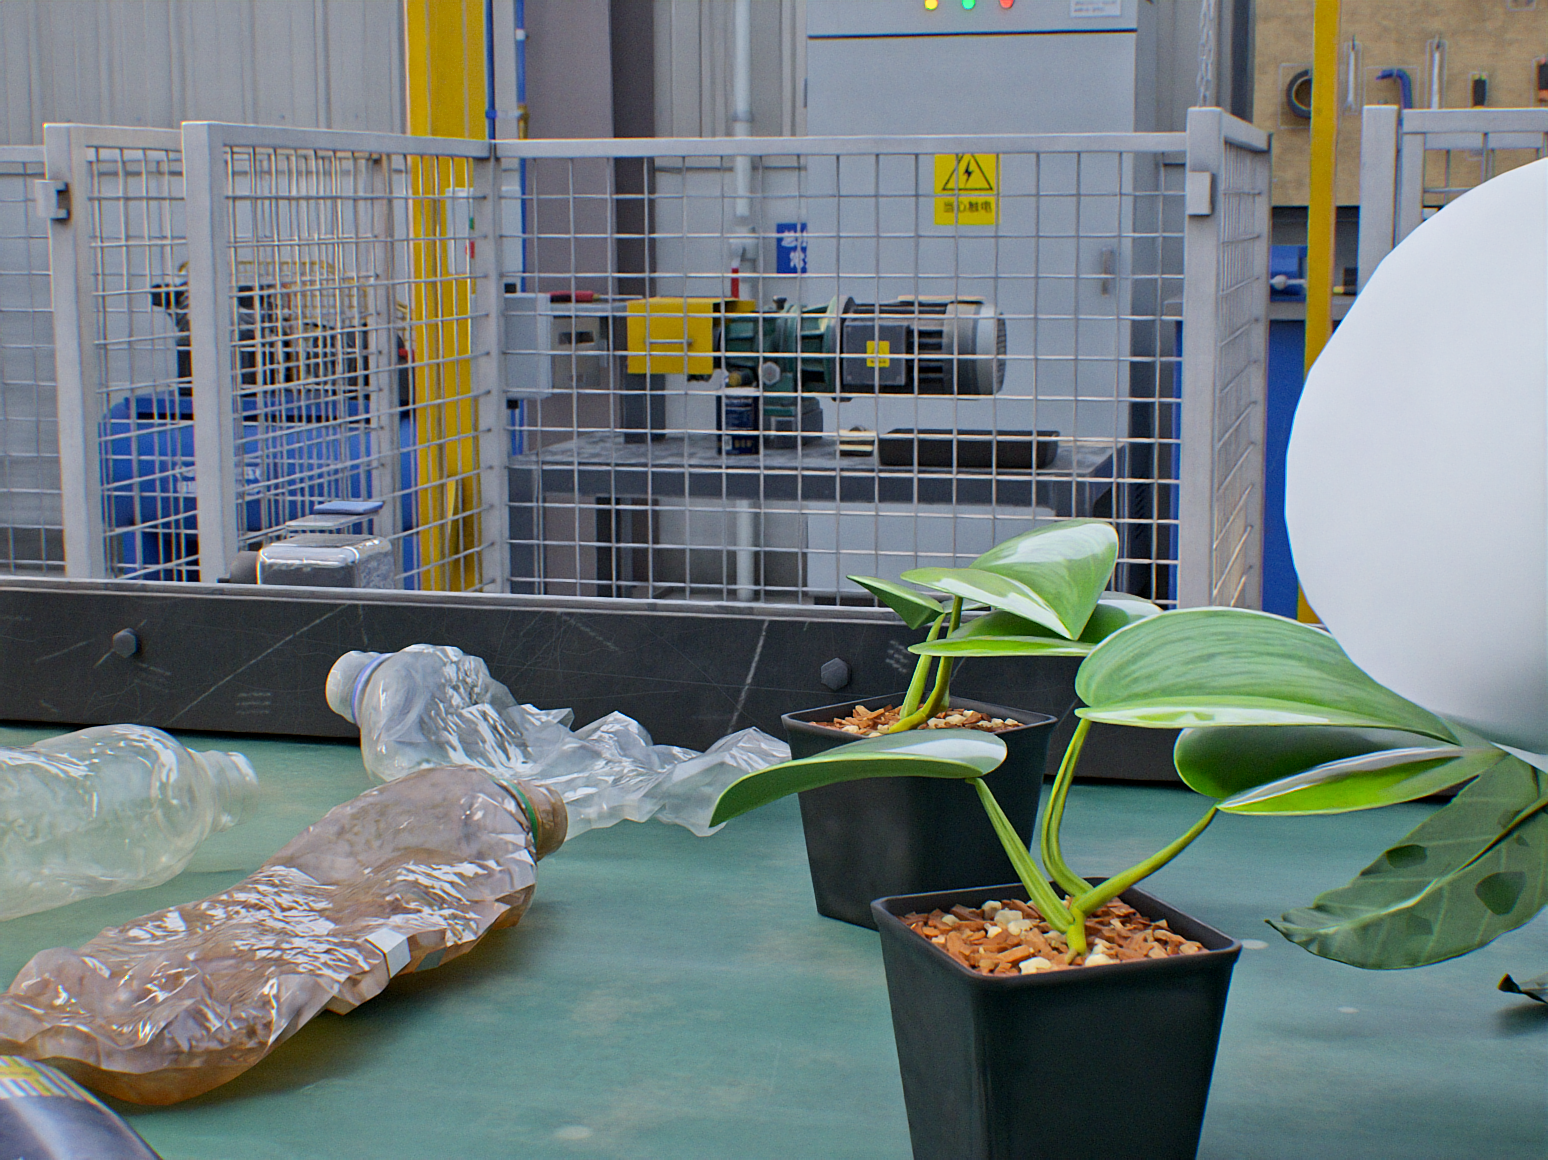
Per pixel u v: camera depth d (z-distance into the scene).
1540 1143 0.578
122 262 7.190
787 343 4.578
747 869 0.819
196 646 1.016
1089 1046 0.515
